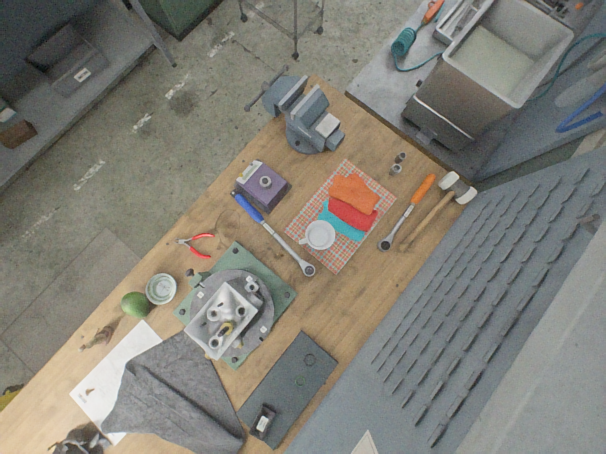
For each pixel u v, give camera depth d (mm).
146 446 669
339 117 823
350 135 813
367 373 589
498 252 493
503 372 322
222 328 521
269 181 678
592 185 411
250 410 673
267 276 726
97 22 1711
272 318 634
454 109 757
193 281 642
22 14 1517
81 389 689
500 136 923
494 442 125
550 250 392
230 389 692
